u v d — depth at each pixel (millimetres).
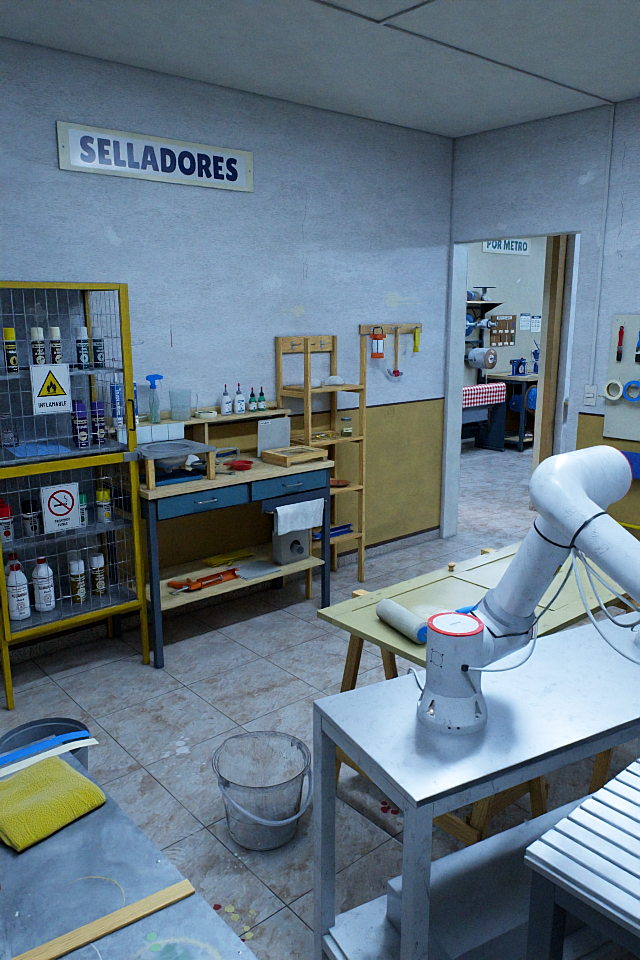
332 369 4518
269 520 4426
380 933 1747
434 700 1543
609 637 1968
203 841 2365
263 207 4029
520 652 1883
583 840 1202
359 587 4527
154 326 3731
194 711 3132
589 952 1708
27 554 3494
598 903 1092
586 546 1246
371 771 1453
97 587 3478
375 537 5055
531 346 9566
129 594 3511
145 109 3512
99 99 3366
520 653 1877
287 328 4272
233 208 3910
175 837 2384
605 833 1218
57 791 1215
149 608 3494
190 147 3680
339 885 2183
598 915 1106
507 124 4532
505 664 1819
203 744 2894
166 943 950
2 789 1227
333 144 4263
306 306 4335
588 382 4421
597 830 1225
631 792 1322
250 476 3633
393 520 5145
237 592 4355
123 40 3108
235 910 2093
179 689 3314
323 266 4366
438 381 5205
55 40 3106
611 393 4299
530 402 6562
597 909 1094
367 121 4396
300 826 2433
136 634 3877
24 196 3228
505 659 1845
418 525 5328
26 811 1162
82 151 3344
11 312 3263
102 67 3350
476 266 8595
